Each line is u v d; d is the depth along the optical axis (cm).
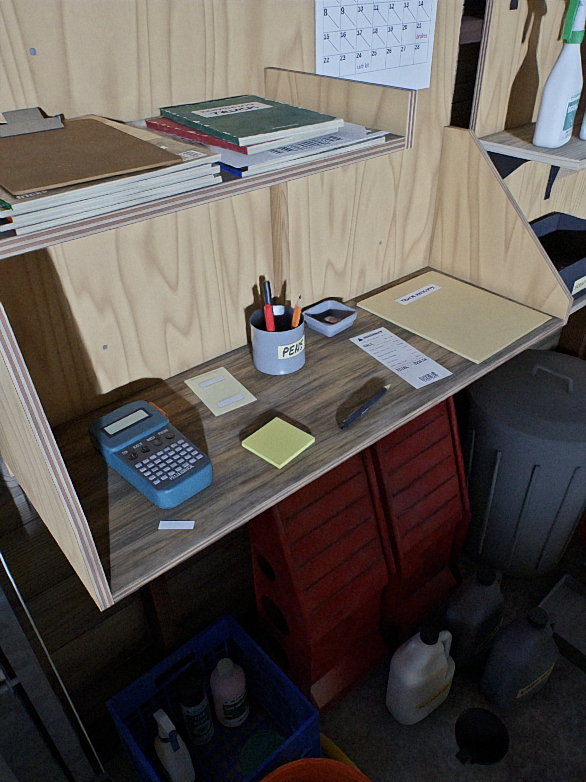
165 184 56.0
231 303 104.5
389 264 128.0
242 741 148.0
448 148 120.8
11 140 64.1
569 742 146.7
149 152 58.8
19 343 83.0
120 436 84.0
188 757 134.7
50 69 70.7
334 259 116.3
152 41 76.7
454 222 126.8
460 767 142.8
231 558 156.6
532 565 180.3
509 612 176.0
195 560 147.2
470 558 191.7
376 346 109.2
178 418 93.4
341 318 117.3
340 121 69.4
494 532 176.8
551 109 115.6
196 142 69.0
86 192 51.3
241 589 166.3
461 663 160.0
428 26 104.9
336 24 92.6
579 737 147.6
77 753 120.1
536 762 143.3
